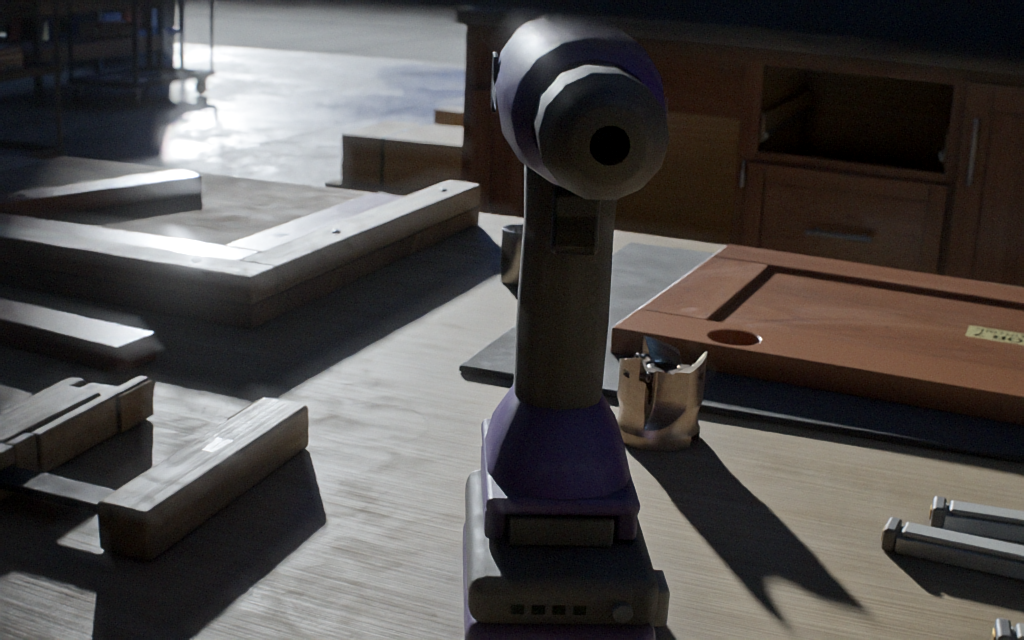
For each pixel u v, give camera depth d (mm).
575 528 534
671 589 602
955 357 889
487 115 2800
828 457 761
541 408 555
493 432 566
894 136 3066
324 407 805
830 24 53
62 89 8722
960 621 578
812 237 2611
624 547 540
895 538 642
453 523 659
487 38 2778
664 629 566
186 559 607
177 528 618
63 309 972
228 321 950
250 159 6405
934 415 821
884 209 2541
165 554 610
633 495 537
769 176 2605
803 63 2543
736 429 799
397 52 11677
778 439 786
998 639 543
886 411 825
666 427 759
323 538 636
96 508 622
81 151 6483
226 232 1149
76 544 613
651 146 416
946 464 757
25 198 1167
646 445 761
